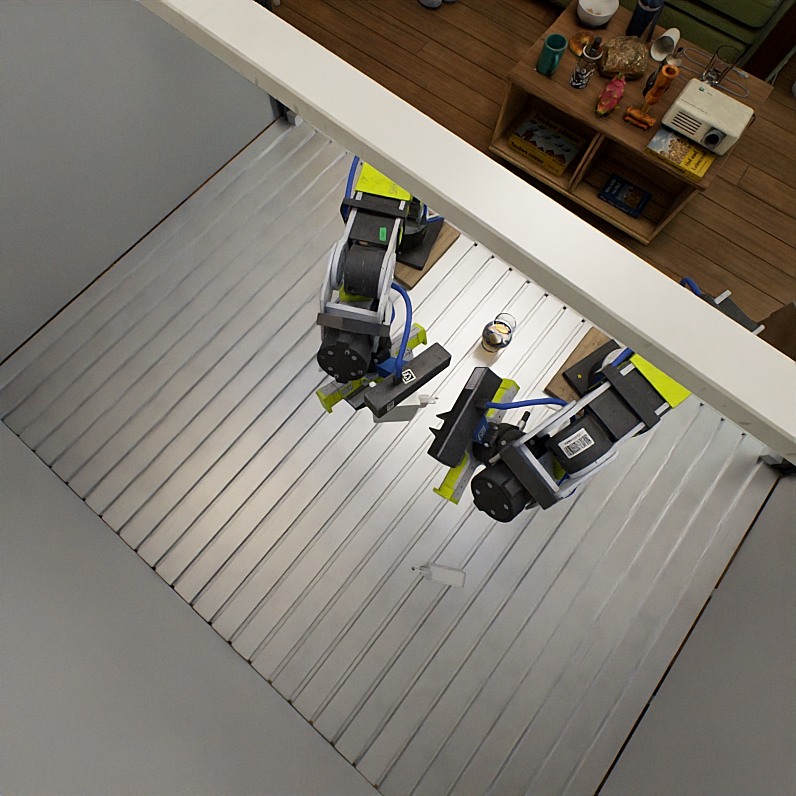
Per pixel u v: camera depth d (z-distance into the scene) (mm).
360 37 2221
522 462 469
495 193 228
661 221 1798
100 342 993
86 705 491
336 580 874
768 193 2020
